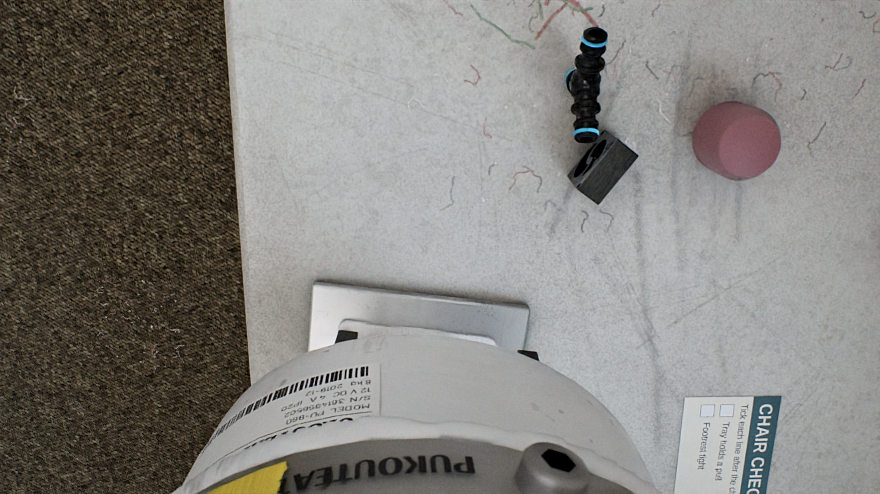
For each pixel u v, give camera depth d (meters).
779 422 0.612
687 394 0.604
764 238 0.560
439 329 0.574
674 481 0.632
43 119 1.271
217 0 1.205
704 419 0.611
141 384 1.440
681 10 0.506
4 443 1.488
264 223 0.559
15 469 1.509
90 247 1.348
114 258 1.355
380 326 0.568
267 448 0.068
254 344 0.592
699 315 0.581
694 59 0.517
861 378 0.599
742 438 0.617
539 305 0.579
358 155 0.541
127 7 1.210
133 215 1.327
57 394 1.450
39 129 1.277
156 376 1.434
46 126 1.275
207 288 1.373
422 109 0.530
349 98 0.528
